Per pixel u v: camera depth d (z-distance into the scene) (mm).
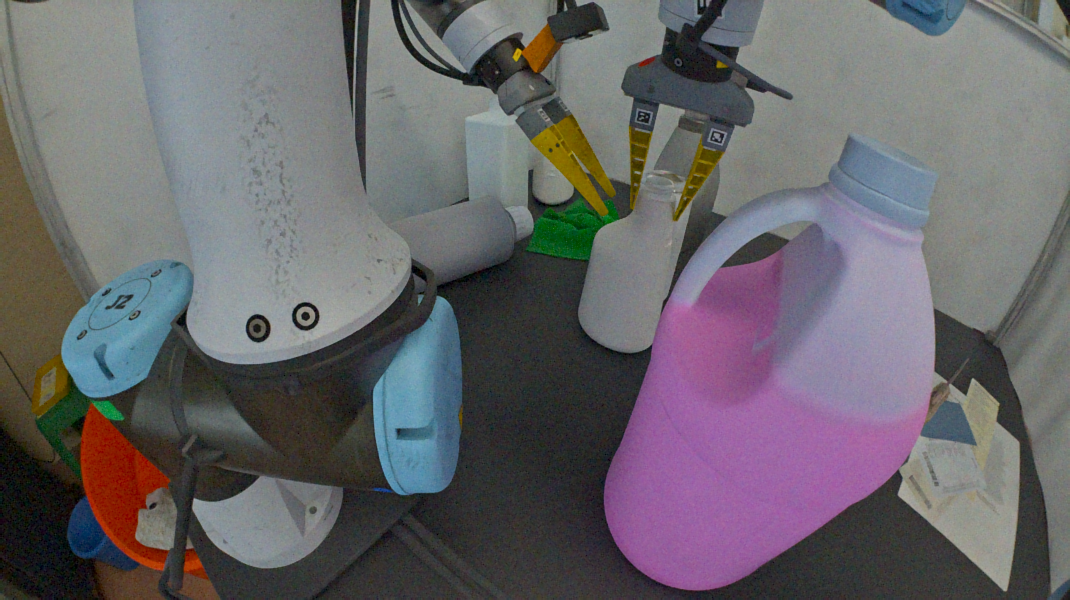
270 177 86
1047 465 195
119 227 290
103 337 113
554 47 292
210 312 97
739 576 207
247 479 188
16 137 140
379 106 522
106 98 223
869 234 108
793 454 117
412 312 128
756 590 226
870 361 104
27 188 516
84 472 506
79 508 580
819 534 253
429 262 462
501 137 578
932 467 274
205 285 96
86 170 234
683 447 163
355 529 249
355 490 274
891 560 214
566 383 402
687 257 604
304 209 96
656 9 599
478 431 355
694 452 156
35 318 632
